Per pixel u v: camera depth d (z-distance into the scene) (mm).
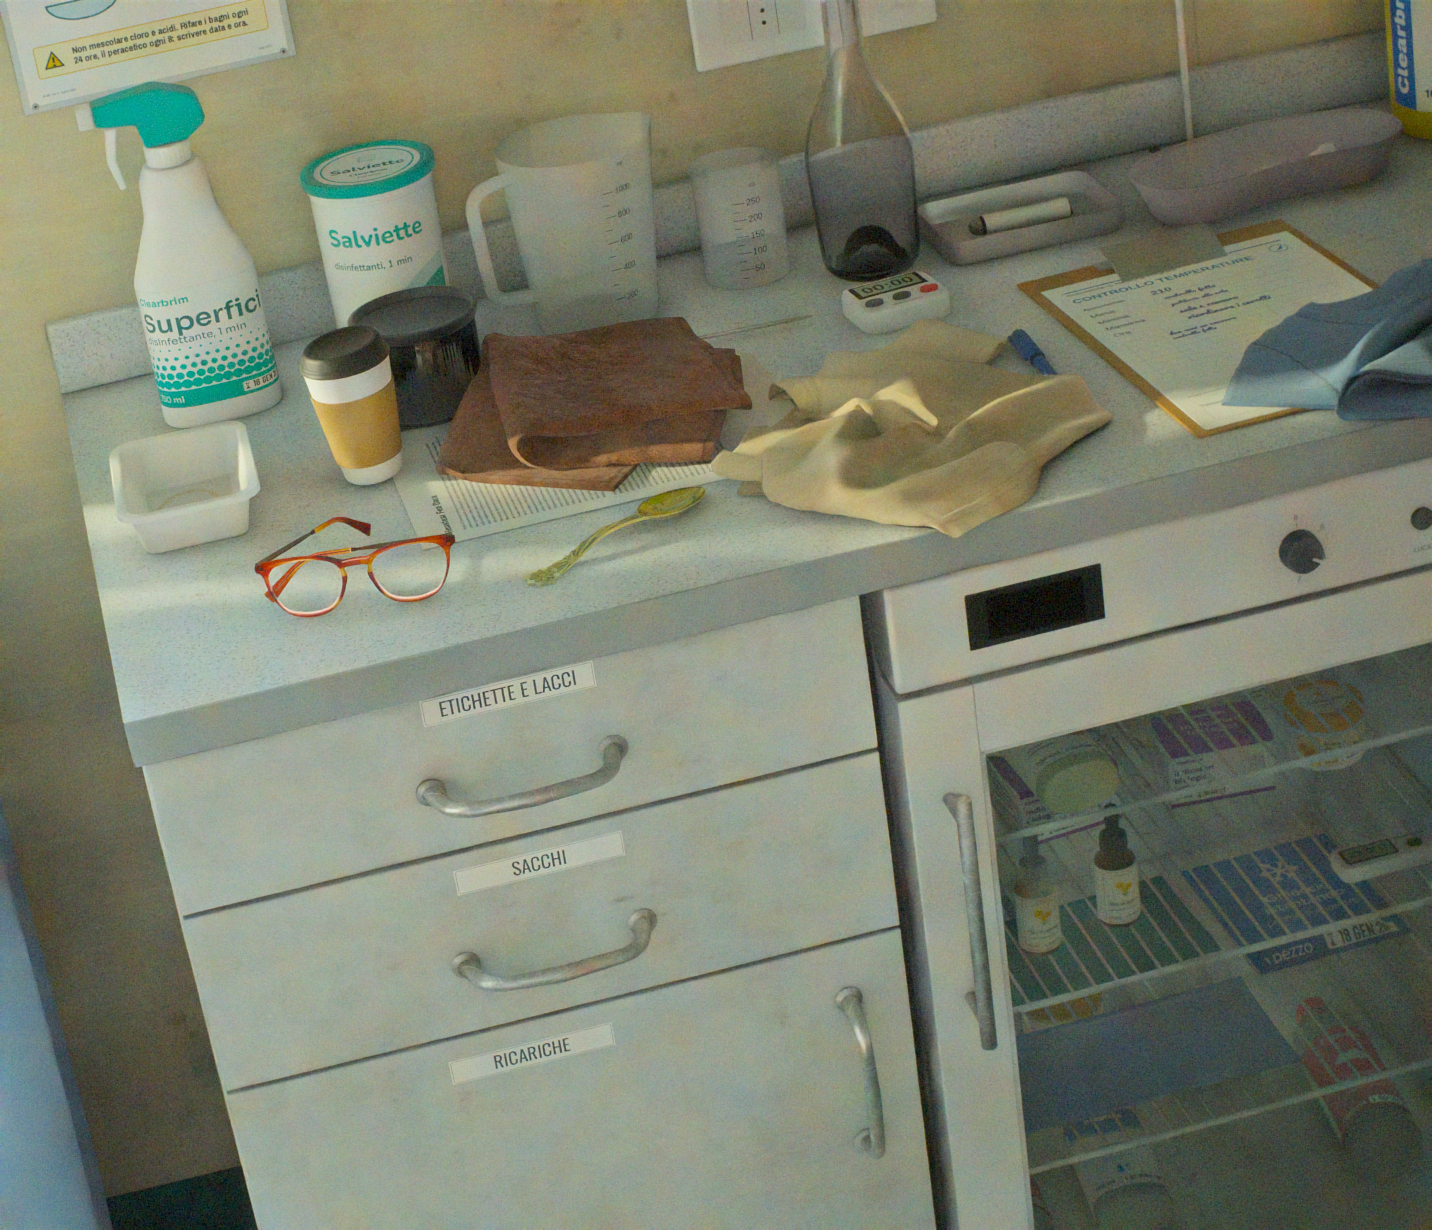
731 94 2659
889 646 2223
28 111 2559
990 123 2692
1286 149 2628
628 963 2291
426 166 2501
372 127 2618
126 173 2598
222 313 2500
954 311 2488
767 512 2231
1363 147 2543
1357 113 2618
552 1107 2332
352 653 2150
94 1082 2949
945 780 2270
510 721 2193
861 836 2281
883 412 2277
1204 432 2218
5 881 2401
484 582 2210
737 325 2536
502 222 2659
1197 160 2616
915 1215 2432
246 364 2523
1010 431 2258
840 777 2258
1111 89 2701
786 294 2576
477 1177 2346
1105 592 2230
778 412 2372
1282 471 2188
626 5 2612
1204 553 2231
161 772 2163
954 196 2706
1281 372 2272
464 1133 2328
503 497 2323
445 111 2623
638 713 2208
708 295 2602
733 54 2636
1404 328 2254
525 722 2196
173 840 2186
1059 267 2531
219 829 2189
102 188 2600
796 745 2241
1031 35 2683
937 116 2699
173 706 2127
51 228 2606
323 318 2662
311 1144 2309
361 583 2242
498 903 2252
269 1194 2321
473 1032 2297
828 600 2168
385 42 2590
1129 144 2722
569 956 2280
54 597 2741
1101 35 2694
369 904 2234
